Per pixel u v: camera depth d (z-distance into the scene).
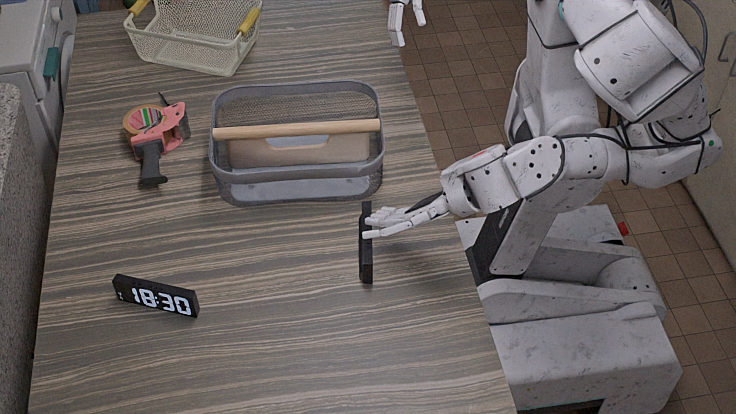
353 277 1.508
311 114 1.773
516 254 1.814
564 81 1.449
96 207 1.633
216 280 1.505
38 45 1.986
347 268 1.522
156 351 1.399
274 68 1.938
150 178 1.630
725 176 2.419
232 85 1.895
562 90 1.463
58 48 2.245
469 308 1.458
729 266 2.529
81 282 1.502
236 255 1.545
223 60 1.847
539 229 1.759
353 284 1.497
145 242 1.569
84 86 1.899
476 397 1.335
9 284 1.598
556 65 1.419
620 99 1.211
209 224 1.599
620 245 2.098
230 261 1.535
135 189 1.666
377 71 1.927
